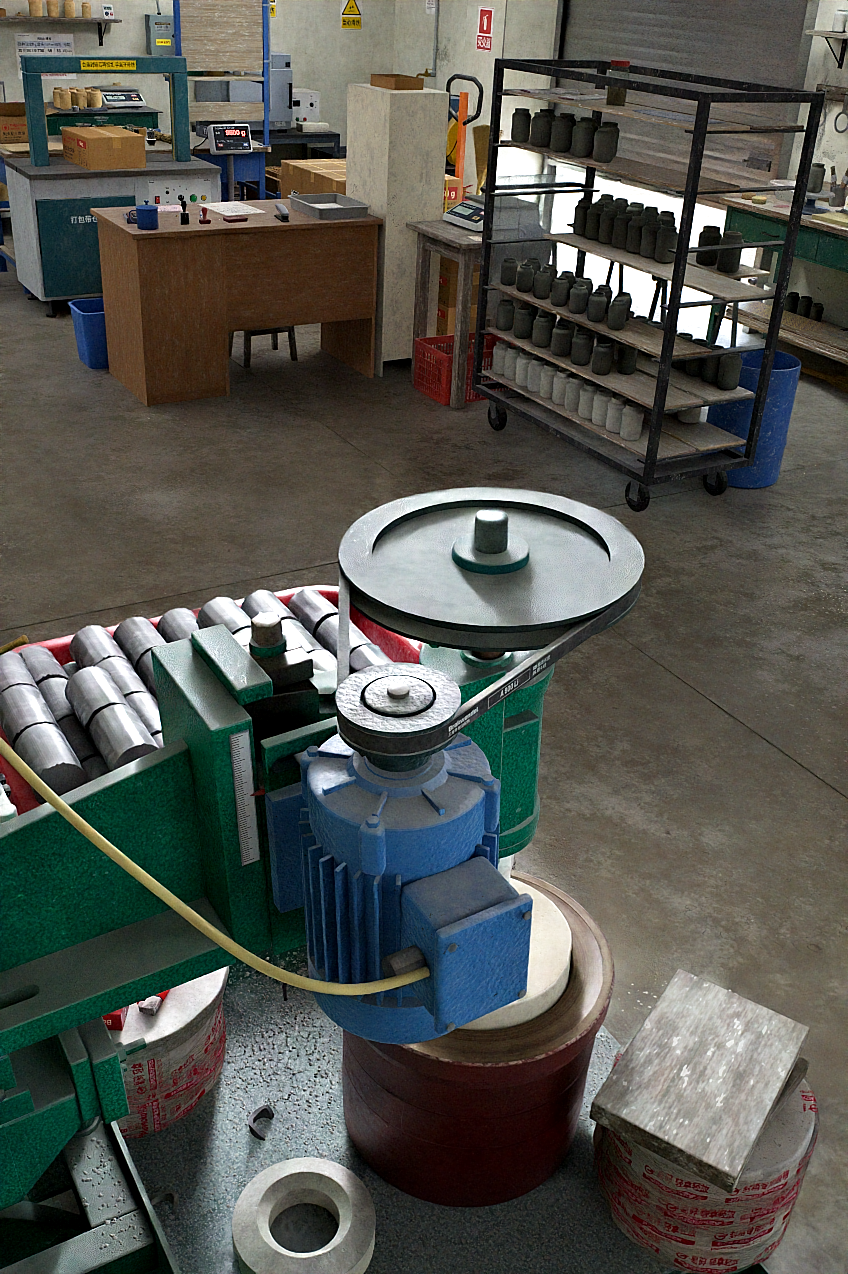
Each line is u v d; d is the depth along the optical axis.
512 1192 1.155
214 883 0.899
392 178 5.491
